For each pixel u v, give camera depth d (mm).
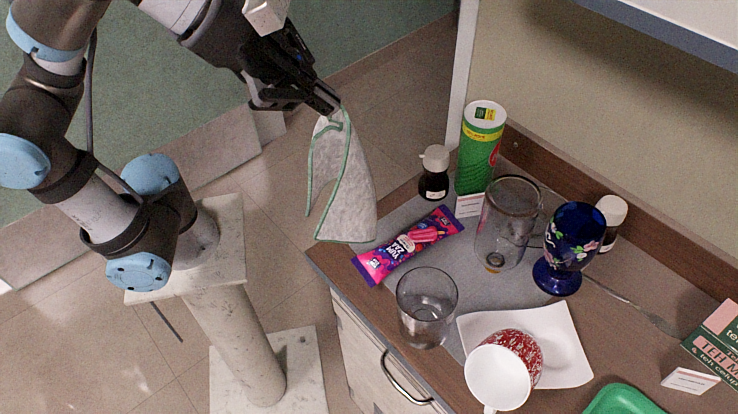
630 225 820
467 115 787
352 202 627
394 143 2302
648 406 657
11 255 1755
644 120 730
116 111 1700
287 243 1965
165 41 1669
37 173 576
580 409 674
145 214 721
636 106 728
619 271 807
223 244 969
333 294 979
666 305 766
